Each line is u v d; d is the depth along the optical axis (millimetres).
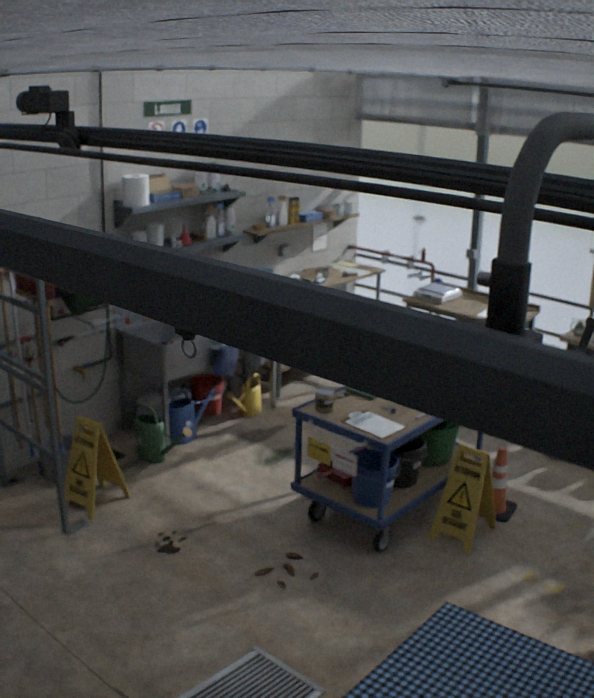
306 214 7038
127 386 6121
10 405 5295
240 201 6561
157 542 4682
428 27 932
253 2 702
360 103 7435
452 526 4687
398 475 4510
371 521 4433
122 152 5537
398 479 4760
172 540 4710
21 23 915
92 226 5507
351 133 7443
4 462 5193
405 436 4339
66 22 959
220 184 6342
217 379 6220
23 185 4997
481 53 1742
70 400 5728
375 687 2459
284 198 6801
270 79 6459
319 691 3487
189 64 3905
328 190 7391
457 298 6818
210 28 1166
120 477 5091
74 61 2982
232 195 6145
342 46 1907
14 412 5372
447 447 5022
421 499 4687
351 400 4806
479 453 4595
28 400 5335
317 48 2034
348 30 1127
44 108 2799
